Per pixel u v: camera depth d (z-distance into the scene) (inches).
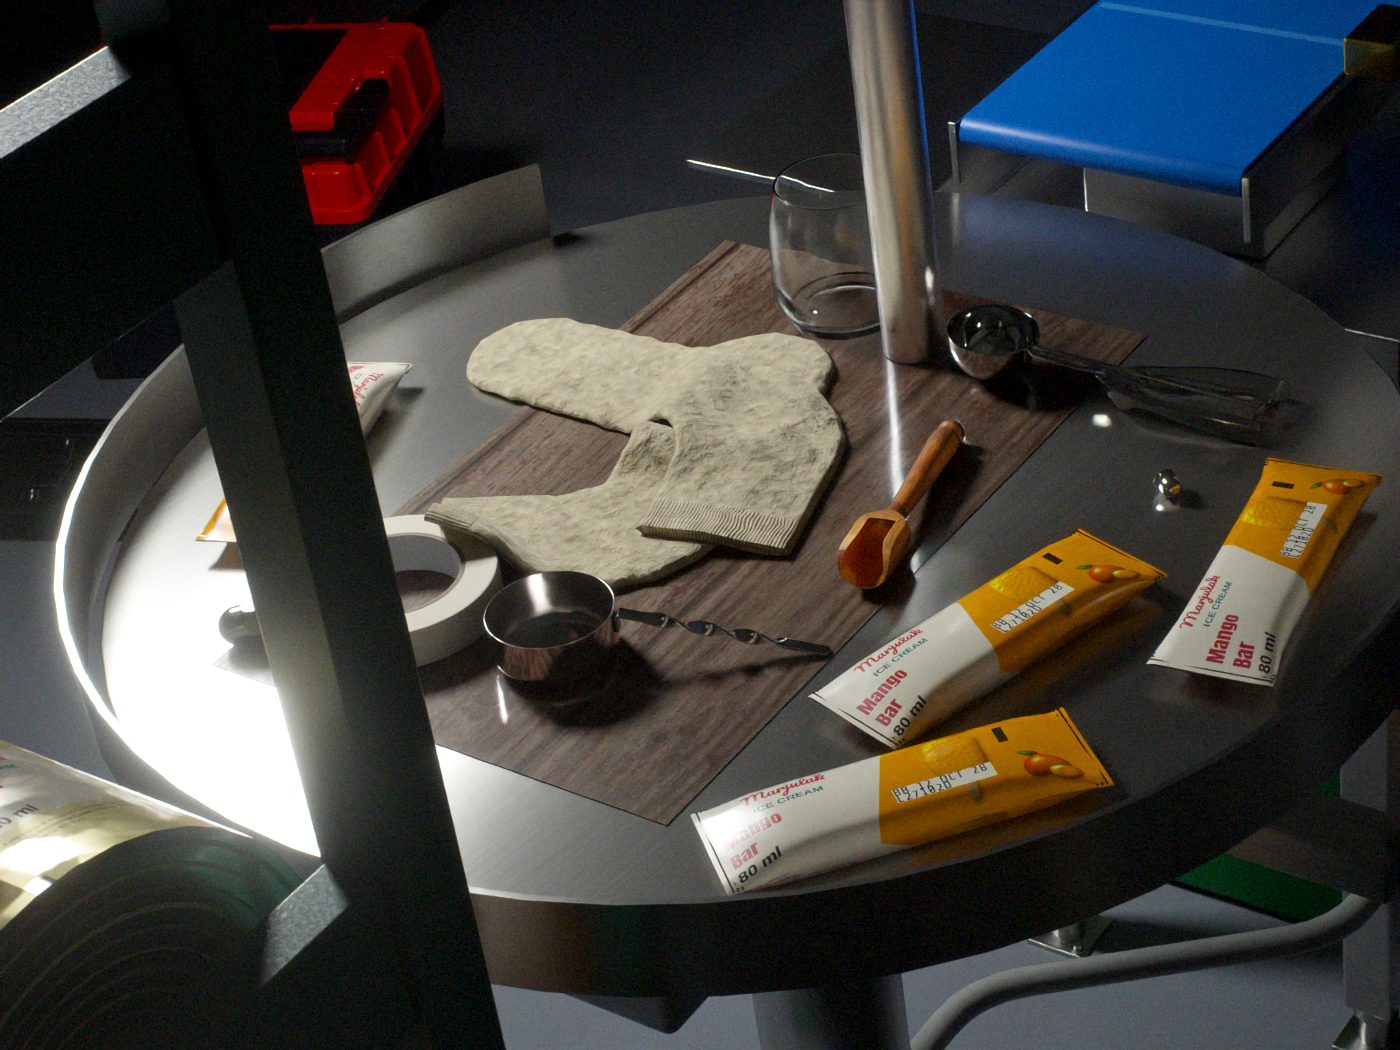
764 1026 77.35
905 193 71.06
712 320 76.69
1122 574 64.20
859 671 62.48
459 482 71.90
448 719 64.26
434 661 65.98
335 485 43.02
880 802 58.67
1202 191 82.84
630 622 66.33
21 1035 43.80
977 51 92.58
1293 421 69.63
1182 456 69.02
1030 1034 98.04
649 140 154.10
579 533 69.01
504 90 161.07
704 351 74.48
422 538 68.46
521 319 78.01
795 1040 76.58
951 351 72.01
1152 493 67.95
